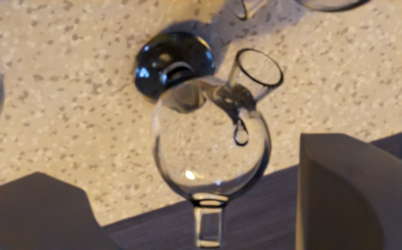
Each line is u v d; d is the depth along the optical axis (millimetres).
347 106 363
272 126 357
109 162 342
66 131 325
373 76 356
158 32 308
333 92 355
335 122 367
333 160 184
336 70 348
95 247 149
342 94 358
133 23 302
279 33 326
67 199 173
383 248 145
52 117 318
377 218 154
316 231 191
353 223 171
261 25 321
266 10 317
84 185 346
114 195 355
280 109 352
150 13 302
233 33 319
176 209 1691
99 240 151
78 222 159
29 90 307
